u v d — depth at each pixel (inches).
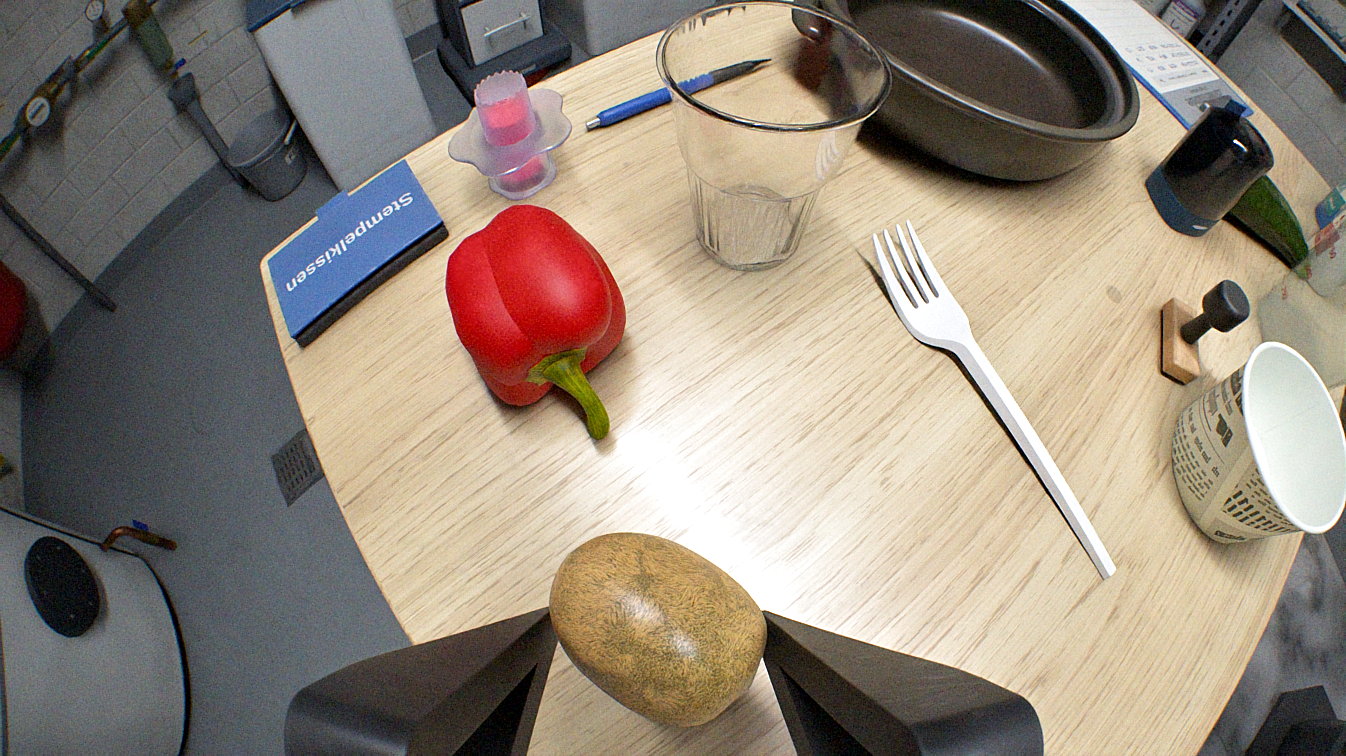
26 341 25.86
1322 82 42.63
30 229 20.23
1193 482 10.97
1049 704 9.30
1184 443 11.44
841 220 12.83
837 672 3.54
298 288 9.53
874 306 12.05
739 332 11.34
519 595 8.79
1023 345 12.30
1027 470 11.13
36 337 27.46
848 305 11.96
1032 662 9.60
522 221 8.46
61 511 26.87
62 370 32.24
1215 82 20.77
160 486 33.00
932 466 10.86
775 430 10.68
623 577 4.13
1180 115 18.16
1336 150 46.01
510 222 8.50
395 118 46.77
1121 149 16.23
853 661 3.76
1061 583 10.29
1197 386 12.83
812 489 10.35
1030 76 16.01
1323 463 10.13
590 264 8.46
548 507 9.47
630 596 4.04
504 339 8.04
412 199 10.79
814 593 9.63
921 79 11.17
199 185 42.93
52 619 12.80
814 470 10.49
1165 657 9.91
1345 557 50.43
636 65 14.12
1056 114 15.36
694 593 4.26
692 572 4.43
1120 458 11.60
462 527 9.04
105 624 18.75
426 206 10.77
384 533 8.68
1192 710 9.47
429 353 10.14
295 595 33.75
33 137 16.65
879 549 10.09
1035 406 11.74
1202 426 10.88
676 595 4.16
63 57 15.63
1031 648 9.71
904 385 11.44
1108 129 11.80
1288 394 11.06
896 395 11.33
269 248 44.83
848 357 11.49
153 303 39.26
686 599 4.17
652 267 11.62
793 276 12.03
